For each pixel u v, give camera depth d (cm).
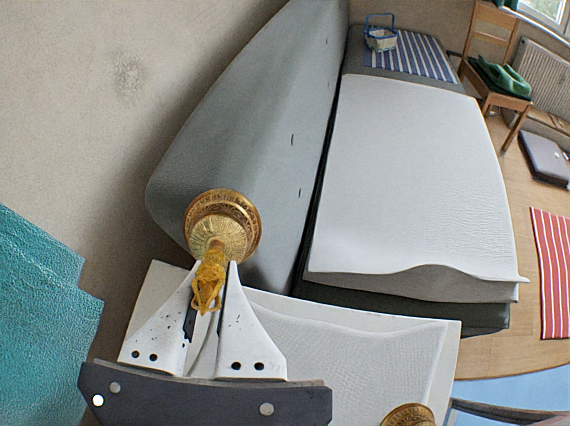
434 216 71.6
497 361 74.7
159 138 54.8
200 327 33.7
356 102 102.4
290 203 55.7
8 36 13.4
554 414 16.8
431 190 76.4
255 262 41.9
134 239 51.7
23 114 21.4
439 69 115.0
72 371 14.9
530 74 116.6
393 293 61.6
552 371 59.4
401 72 114.2
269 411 8.0
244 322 12.5
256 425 7.5
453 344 27.5
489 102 106.0
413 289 59.3
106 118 38.5
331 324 32.1
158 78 49.2
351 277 64.4
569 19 61.9
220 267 14.2
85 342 17.5
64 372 13.8
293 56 45.6
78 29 25.3
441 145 85.7
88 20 26.3
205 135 34.1
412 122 93.2
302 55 48.0
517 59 117.1
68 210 33.6
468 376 75.5
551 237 96.5
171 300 13.5
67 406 12.2
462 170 78.8
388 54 125.4
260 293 35.6
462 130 88.8
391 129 92.1
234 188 30.5
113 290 45.7
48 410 9.9
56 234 31.3
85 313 17.7
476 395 69.8
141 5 36.0
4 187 20.5
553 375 57.8
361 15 150.6
